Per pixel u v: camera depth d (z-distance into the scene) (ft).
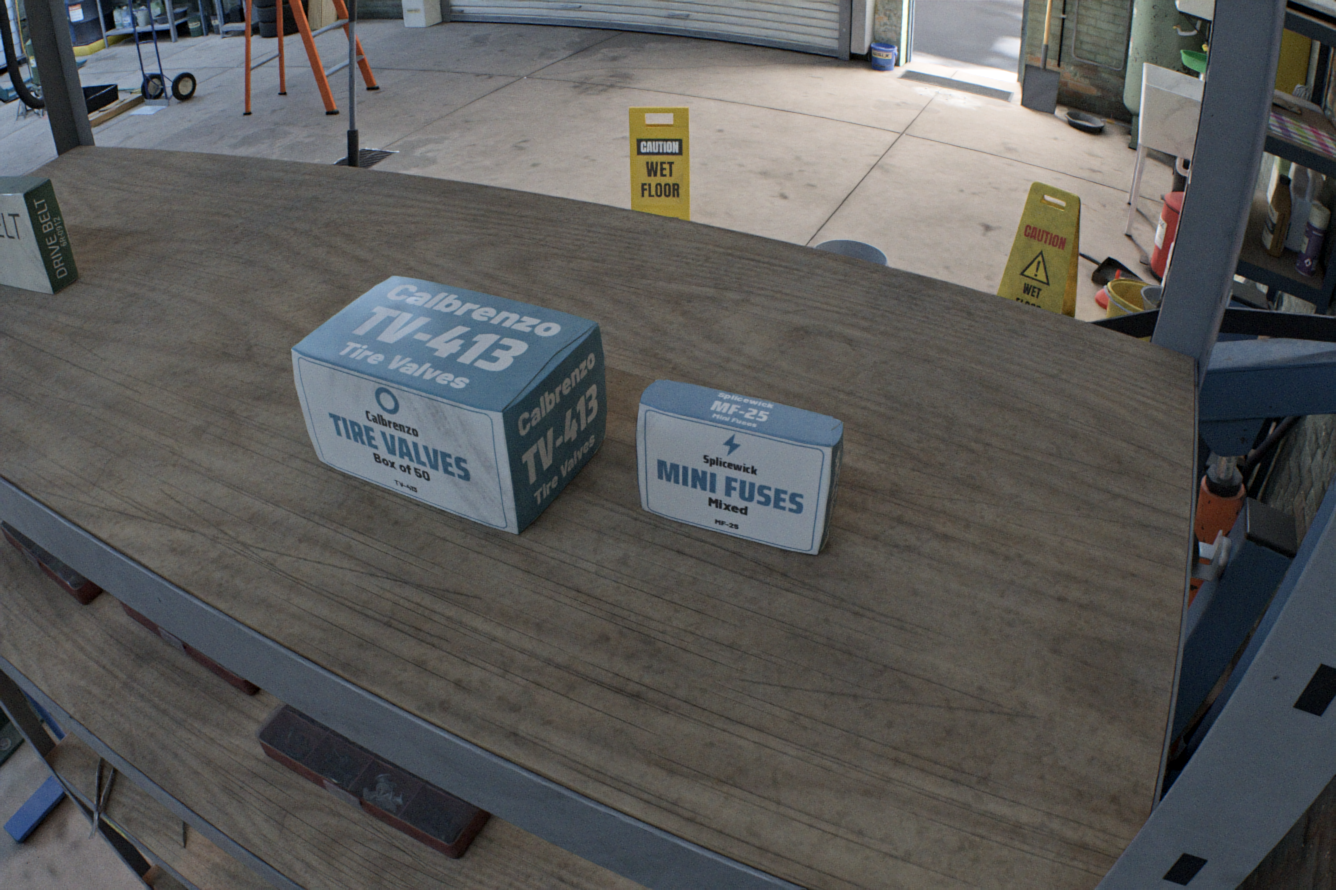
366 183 2.577
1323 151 6.014
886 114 18.502
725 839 1.058
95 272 2.322
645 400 1.357
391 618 1.344
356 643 1.311
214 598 1.386
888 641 1.265
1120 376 1.718
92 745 2.786
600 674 1.254
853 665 1.239
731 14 22.635
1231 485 3.753
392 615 1.349
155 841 3.739
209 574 1.425
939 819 1.051
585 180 15.929
